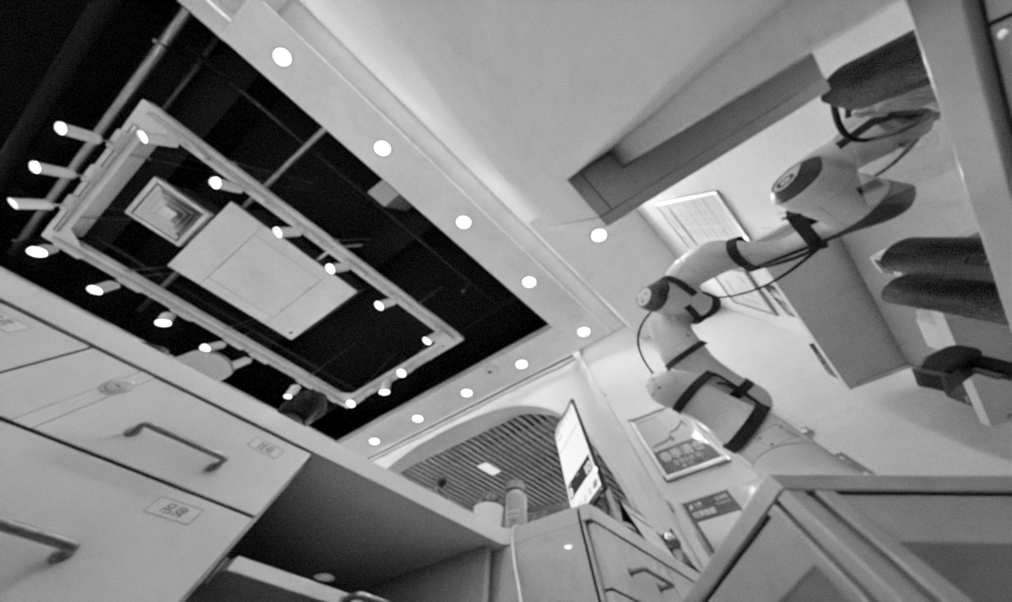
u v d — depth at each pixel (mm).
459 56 249
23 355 375
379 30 668
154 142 1729
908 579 161
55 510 309
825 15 99
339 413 3891
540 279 2264
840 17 97
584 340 2520
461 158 1869
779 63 121
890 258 428
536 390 2646
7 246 2705
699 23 81
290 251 2330
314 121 2582
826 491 211
